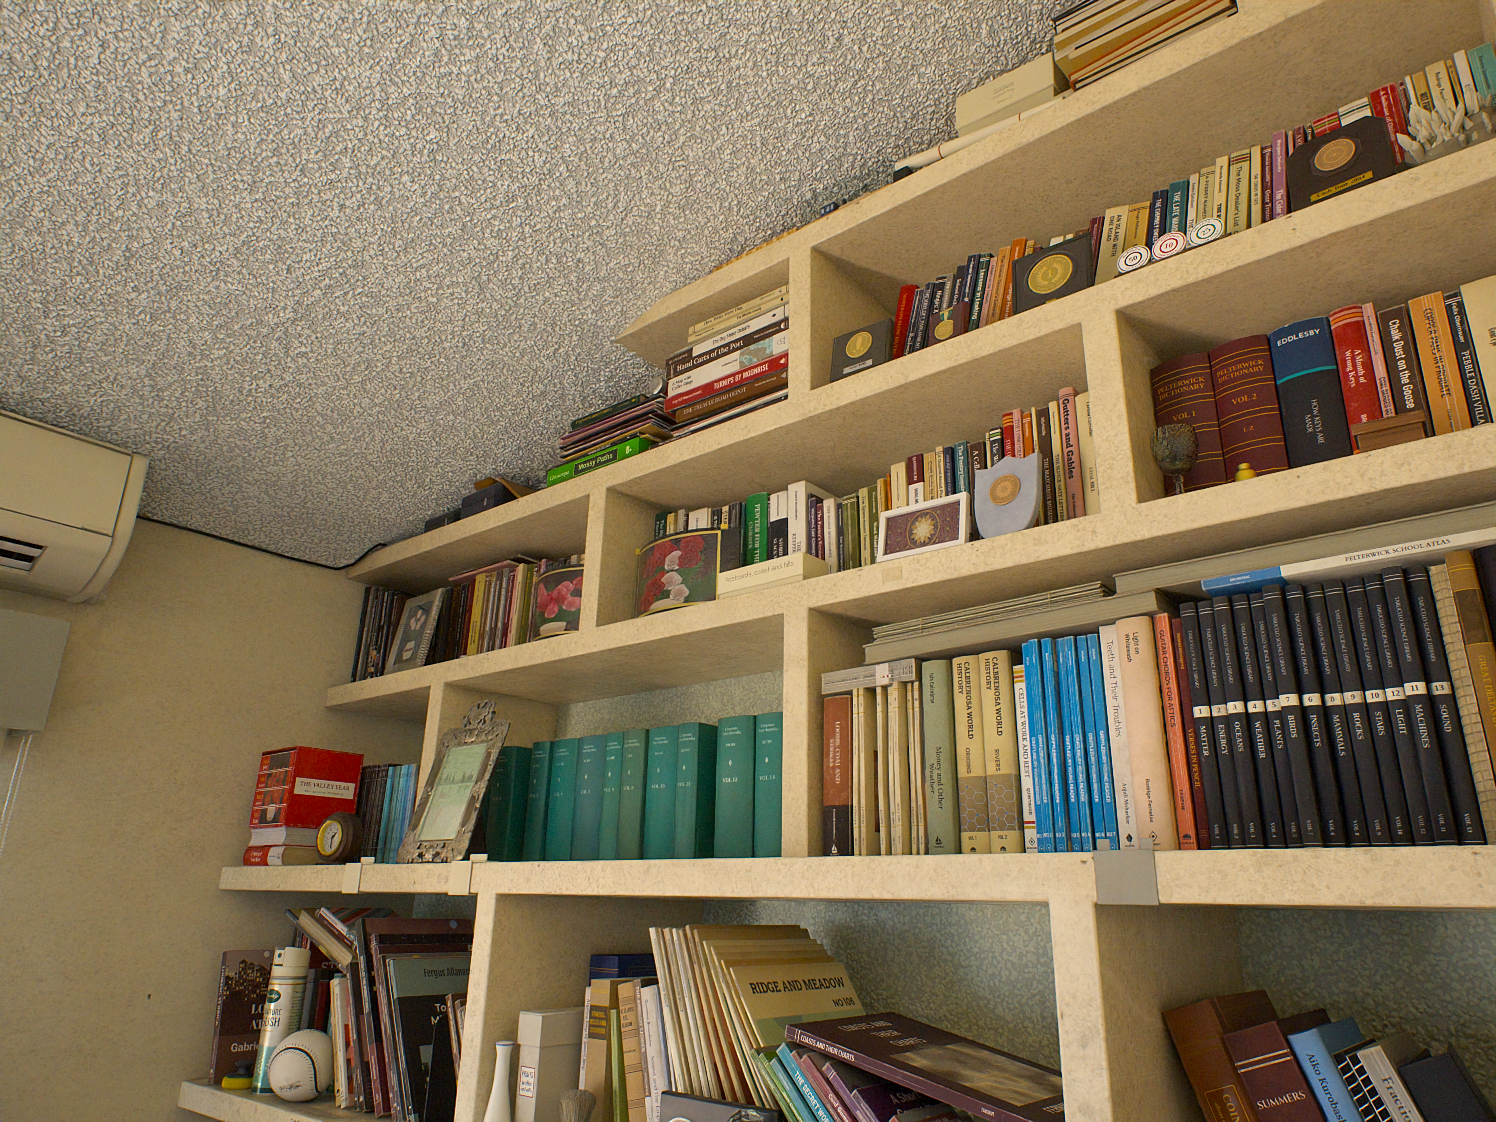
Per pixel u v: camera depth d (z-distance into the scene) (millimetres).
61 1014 1802
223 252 1593
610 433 1938
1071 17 1464
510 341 1892
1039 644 1214
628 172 1633
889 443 1639
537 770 1755
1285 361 1209
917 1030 1277
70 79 1324
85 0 1247
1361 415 1134
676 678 1921
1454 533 966
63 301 1605
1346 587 1029
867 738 1341
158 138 1417
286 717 2222
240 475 2037
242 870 1997
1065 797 1150
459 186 1589
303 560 2314
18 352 1670
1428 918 1133
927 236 1627
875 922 1577
